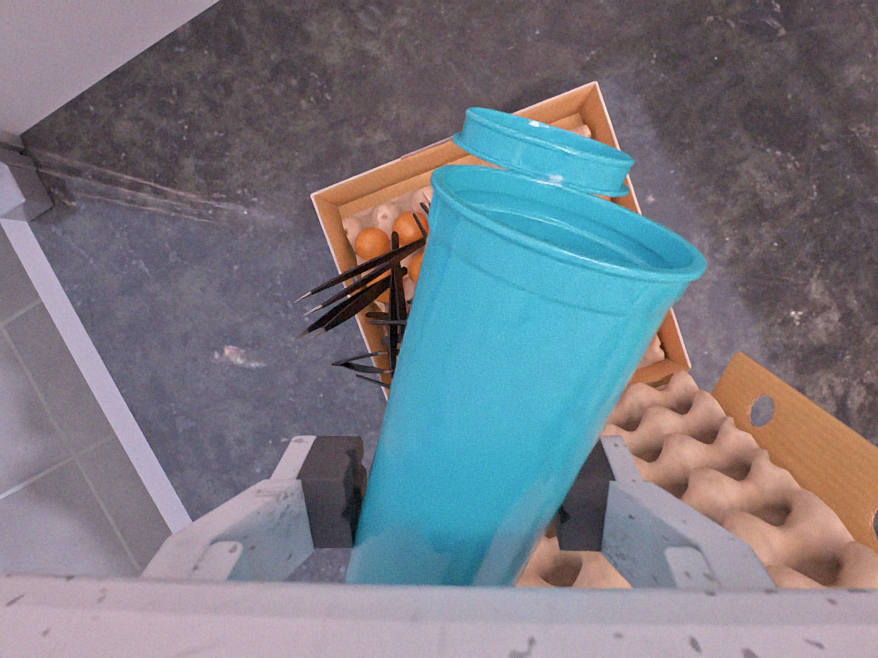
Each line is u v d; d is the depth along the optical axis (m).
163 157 0.495
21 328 1.313
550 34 0.451
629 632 0.056
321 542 0.104
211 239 0.499
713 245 0.458
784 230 0.451
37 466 1.352
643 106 0.450
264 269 0.498
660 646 0.054
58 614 0.060
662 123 0.450
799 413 0.307
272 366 0.508
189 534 0.083
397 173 0.440
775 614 0.057
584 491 0.095
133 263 0.509
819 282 0.453
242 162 0.488
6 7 0.372
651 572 0.088
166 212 0.501
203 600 0.062
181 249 0.503
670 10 0.439
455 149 0.430
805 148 0.442
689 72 0.444
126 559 1.358
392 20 0.462
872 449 0.256
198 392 0.518
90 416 1.322
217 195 0.494
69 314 0.525
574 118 0.454
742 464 0.304
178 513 0.538
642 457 0.344
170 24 0.471
